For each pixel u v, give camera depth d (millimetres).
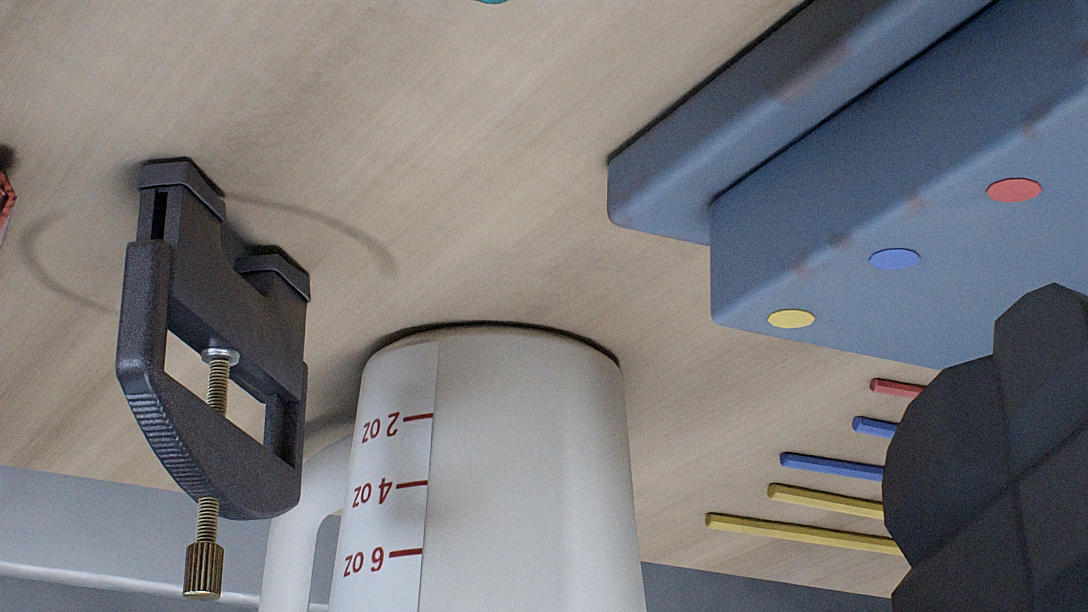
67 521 796
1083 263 349
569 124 392
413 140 400
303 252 450
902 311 370
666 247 443
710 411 538
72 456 585
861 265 352
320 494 536
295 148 404
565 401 478
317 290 470
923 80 332
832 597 932
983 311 369
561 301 472
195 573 407
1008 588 111
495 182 416
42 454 584
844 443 559
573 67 372
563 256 449
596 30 360
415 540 463
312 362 512
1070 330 112
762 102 355
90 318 488
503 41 364
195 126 397
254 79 379
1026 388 113
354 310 480
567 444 473
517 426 472
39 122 396
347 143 402
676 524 633
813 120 357
